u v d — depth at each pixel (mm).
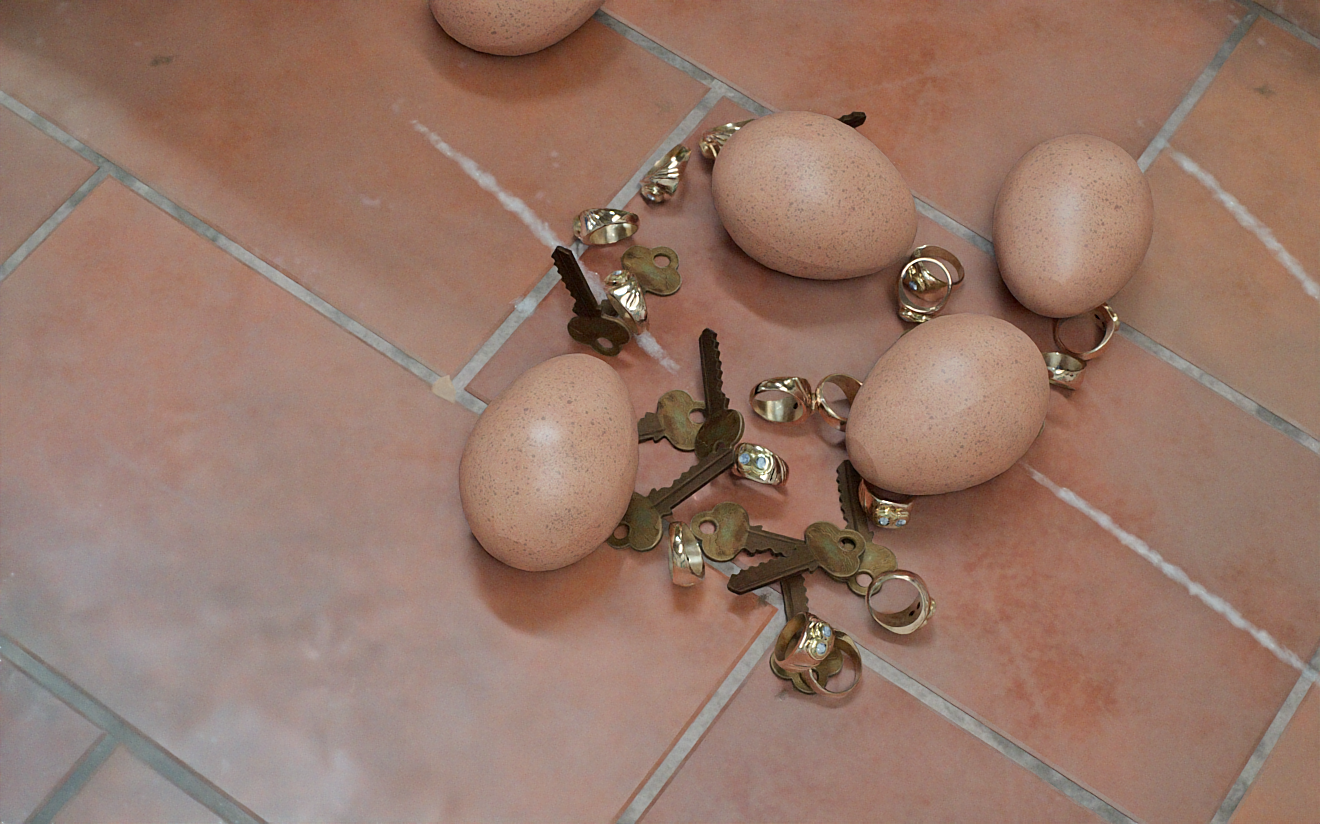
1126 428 999
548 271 1016
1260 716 941
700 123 1057
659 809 905
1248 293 1036
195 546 942
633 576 950
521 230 1023
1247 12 1113
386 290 1004
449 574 945
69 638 919
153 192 1020
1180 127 1076
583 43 1073
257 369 982
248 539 945
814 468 979
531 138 1047
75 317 987
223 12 1067
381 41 1066
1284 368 1019
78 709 907
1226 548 975
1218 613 961
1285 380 1016
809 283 1021
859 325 1013
